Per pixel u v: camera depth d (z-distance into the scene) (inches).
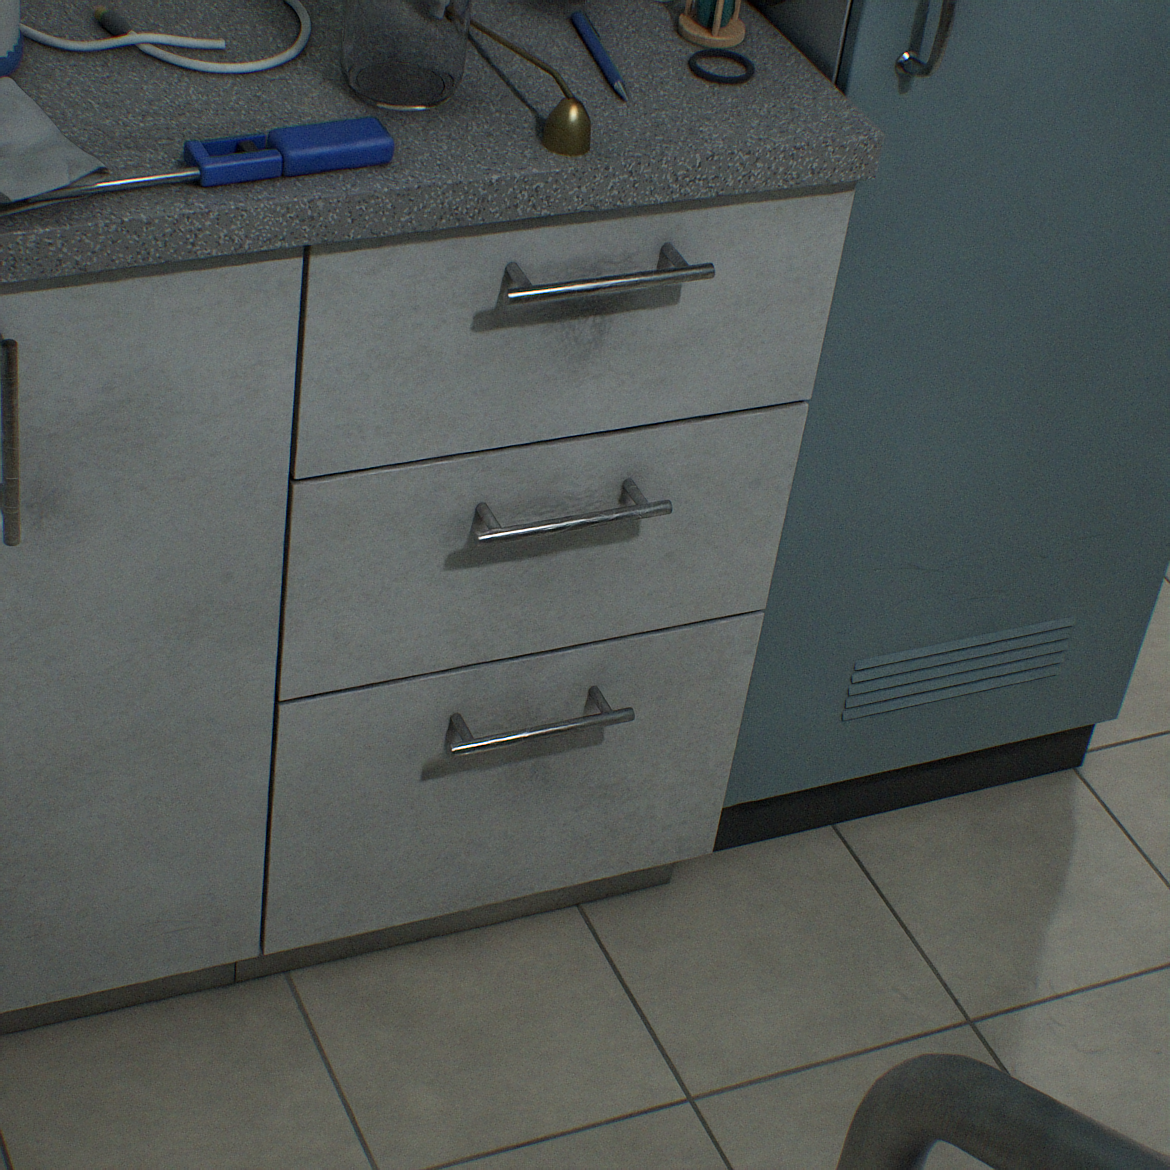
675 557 83.45
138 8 75.74
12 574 72.71
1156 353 90.55
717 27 77.67
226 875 84.10
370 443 75.18
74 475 71.46
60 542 72.72
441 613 80.68
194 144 68.05
